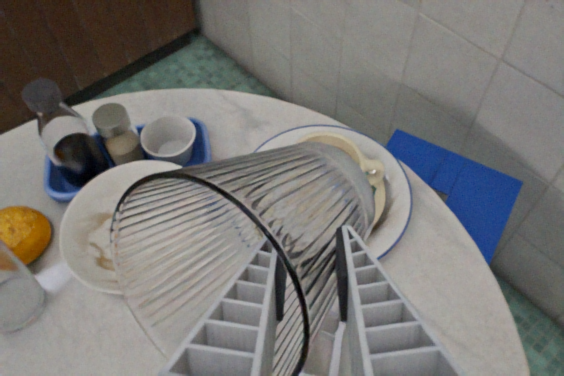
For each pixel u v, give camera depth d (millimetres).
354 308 121
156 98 685
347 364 483
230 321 127
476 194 935
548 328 1254
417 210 579
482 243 877
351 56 1275
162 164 540
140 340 499
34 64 1463
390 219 553
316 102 1542
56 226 574
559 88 874
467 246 552
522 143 1009
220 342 117
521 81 926
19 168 621
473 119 1076
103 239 536
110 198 542
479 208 918
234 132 649
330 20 1256
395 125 1300
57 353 493
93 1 1466
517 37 880
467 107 1068
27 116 1556
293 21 1384
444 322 505
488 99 1011
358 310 120
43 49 1453
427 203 585
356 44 1232
